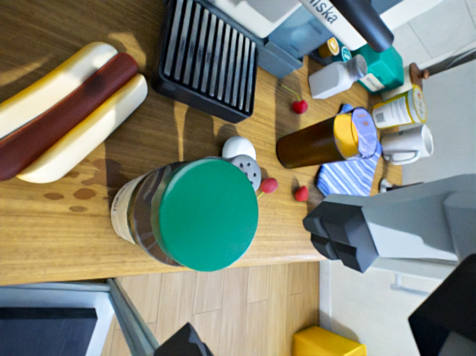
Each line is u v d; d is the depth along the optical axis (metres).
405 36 0.618
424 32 0.602
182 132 0.284
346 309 1.626
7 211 0.185
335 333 1.660
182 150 0.282
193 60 0.291
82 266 0.210
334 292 1.716
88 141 0.192
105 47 0.199
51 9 0.218
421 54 0.677
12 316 0.639
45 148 0.174
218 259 0.128
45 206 0.199
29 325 0.642
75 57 0.190
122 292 0.811
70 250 0.206
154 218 0.118
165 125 0.272
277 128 0.390
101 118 0.197
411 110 0.525
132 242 0.161
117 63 0.204
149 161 0.256
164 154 0.268
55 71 0.184
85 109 0.194
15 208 0.188
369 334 1.485
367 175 0.536
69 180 0.212
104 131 0.202
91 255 0.215
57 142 0.181
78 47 0.228
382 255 0.068
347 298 1.633
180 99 0.266
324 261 1.809
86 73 0.196
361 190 0.515
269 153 0.371
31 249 0.191
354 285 1.609
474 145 0.604
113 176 0.233
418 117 0.523
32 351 0.640
